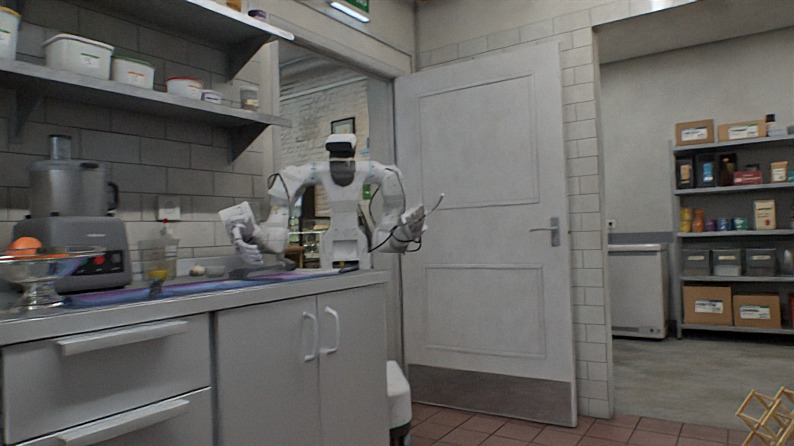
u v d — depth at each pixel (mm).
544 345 2683
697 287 4445
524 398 2742
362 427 1674
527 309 2736
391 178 2223
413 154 3113
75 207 1349
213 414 1243
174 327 1109
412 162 3117
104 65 1477
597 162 2741
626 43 4712
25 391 901
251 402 1311
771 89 4478
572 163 2814
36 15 1545
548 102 2675
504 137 2804
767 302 4157
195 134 1989
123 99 1638
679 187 4551
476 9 3146
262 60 2296
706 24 4307
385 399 1784
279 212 2128
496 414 2829
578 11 2799
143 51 1827
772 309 4137
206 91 1859
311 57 7163
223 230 2077
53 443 934
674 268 4514
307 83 7671
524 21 2973
